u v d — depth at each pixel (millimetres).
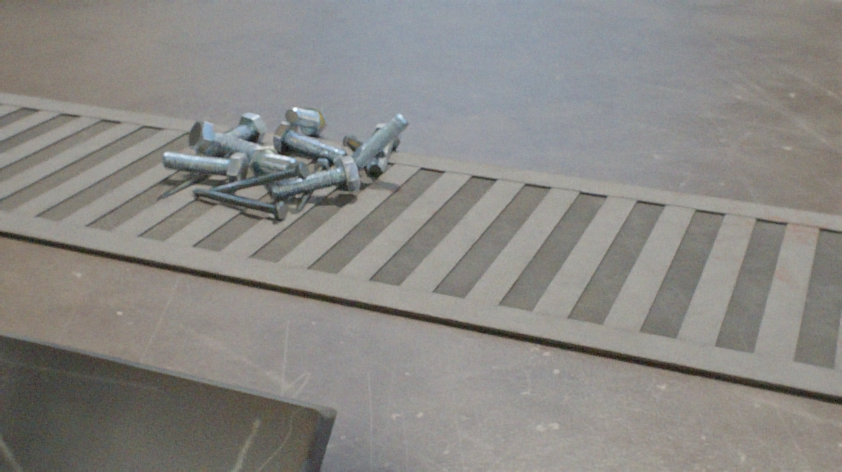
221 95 594
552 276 401
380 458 303
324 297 385
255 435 260
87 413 274
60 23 731
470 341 360
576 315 375
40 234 426
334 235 428
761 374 339
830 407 328
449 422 319
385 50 679
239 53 669
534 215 448
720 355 349
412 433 313
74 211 449
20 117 554
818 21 758
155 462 264
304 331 365
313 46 686
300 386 335
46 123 546
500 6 788
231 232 432
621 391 334
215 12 763
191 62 651
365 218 445
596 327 365
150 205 455
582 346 355
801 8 792
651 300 383
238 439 261
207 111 570
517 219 447
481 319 369
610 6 791
